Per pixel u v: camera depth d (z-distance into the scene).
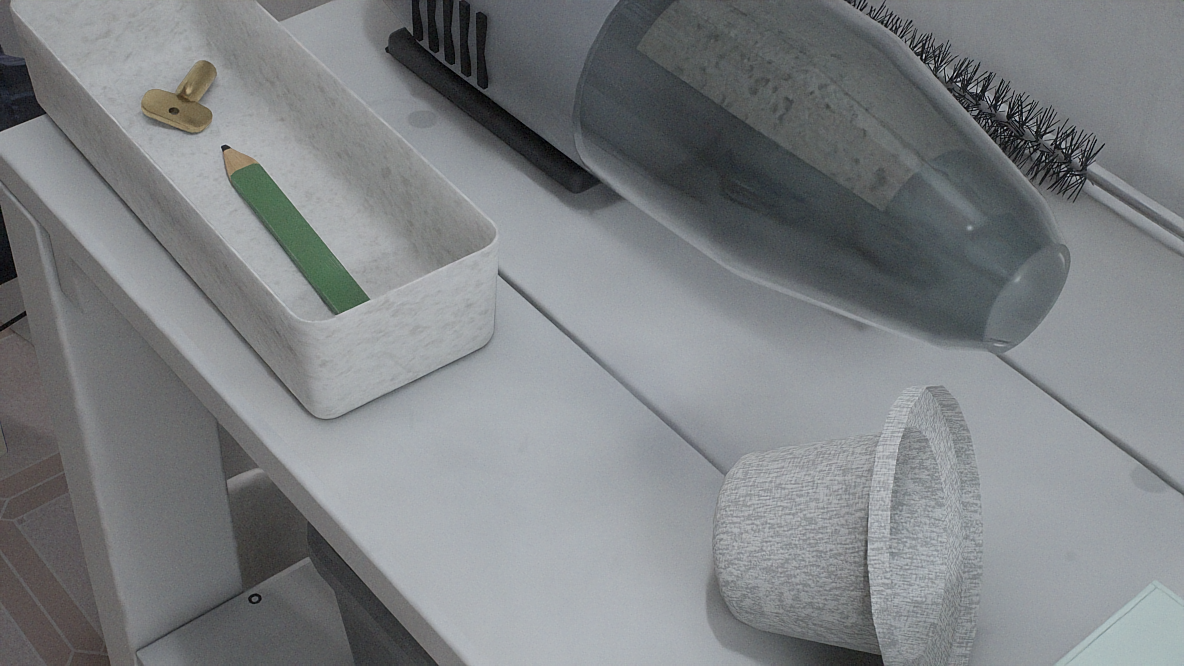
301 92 0.730
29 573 1.674
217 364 0.663
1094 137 0.727
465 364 0.666
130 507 0.871
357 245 0.706
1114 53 0.746
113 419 0.832
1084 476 0.636
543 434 0.643
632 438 0.643
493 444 0.639
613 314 0.687
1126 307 0.698
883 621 0.515
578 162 0.702
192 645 0.932
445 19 0.716
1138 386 0.668
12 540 1.700
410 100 0.777
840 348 0.677
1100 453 0.644
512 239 0.716
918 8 0.823
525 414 0.649
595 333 0.680
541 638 0.580
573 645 0.579
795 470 0.551
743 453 0.639
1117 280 0.708
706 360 0.671
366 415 0.647
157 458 0.864
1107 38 0.745
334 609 0.951
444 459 0.633
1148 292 0.704
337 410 0.639
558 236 0.718
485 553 0.604
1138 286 0.706
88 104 0.697
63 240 0.726
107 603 0.927
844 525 0.531
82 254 0.713
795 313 0.690
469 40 0.710
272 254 0.701
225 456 1.615
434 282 0.628
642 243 0.716
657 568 0.602
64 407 0.830
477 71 0.715
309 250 0.692
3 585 1.663
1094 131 0.772
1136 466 0.640
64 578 1.671
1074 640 0.586
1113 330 0.688
